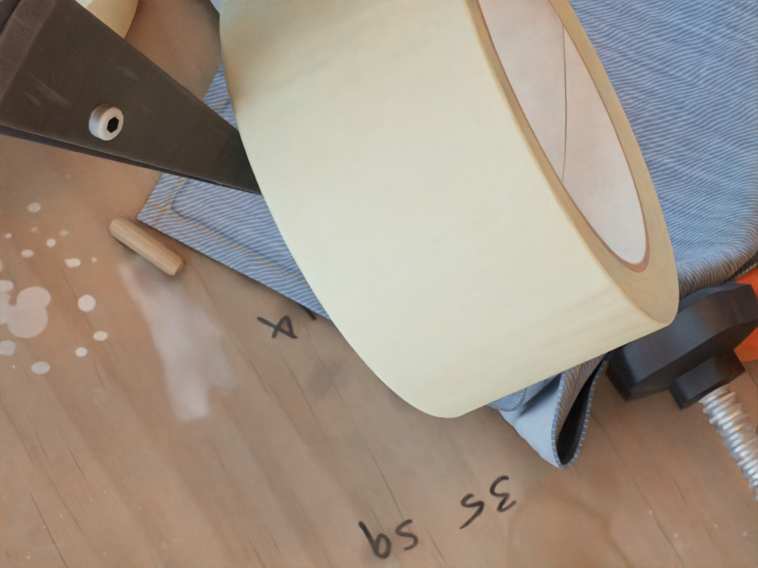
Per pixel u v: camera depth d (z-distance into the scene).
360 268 0.370
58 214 0.726
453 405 0.400
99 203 0.726
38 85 0.325
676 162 0.710
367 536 0.694
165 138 0.358
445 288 0.371
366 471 0.700
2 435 0.707
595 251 0.369
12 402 0.710
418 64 0.361
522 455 0.699
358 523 0.695
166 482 0.701
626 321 0.384
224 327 0.714
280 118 0.370
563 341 0.385
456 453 0.700
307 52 0.371
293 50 0.373
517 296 0.372
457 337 0.379
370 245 0.368
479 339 0.380
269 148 0.371
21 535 0.699
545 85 0.444
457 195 0.362
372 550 0.693
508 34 0.440
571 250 0.365
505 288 0.370
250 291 0.716
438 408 0.400
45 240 0.724
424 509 0.696
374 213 0.366
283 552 0.694
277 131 0.370
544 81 0.444
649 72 0.719
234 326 0.713
